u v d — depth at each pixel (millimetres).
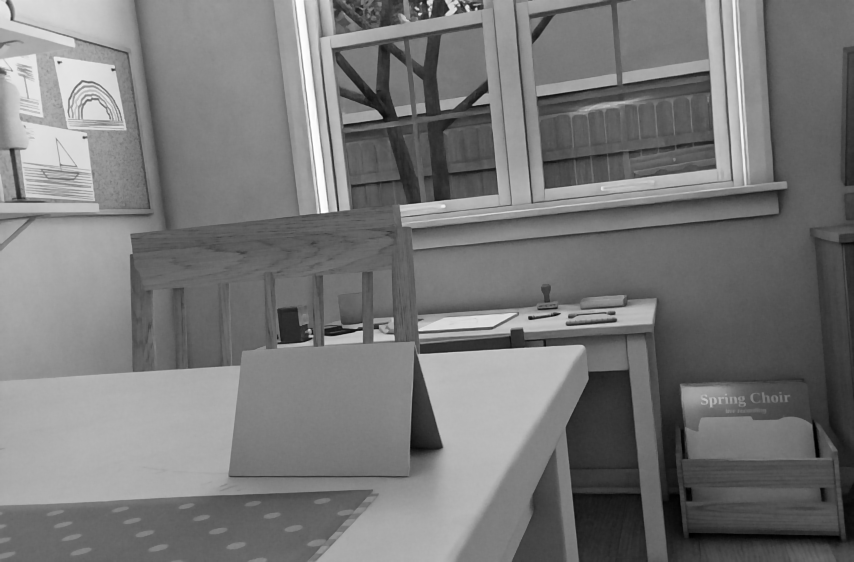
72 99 2502
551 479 624
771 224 2388
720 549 2088
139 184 2768
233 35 2771
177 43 2827
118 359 2612
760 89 2347
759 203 2378
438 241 2637
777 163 2369
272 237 1069
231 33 2772
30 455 494
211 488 384
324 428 389
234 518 335
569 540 646
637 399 1976
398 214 1004
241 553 296
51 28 2441
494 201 2668
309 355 402
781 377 2420
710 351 2464
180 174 2871
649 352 2420
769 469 2101
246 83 2775
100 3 2683
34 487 422
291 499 351
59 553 319
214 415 551
